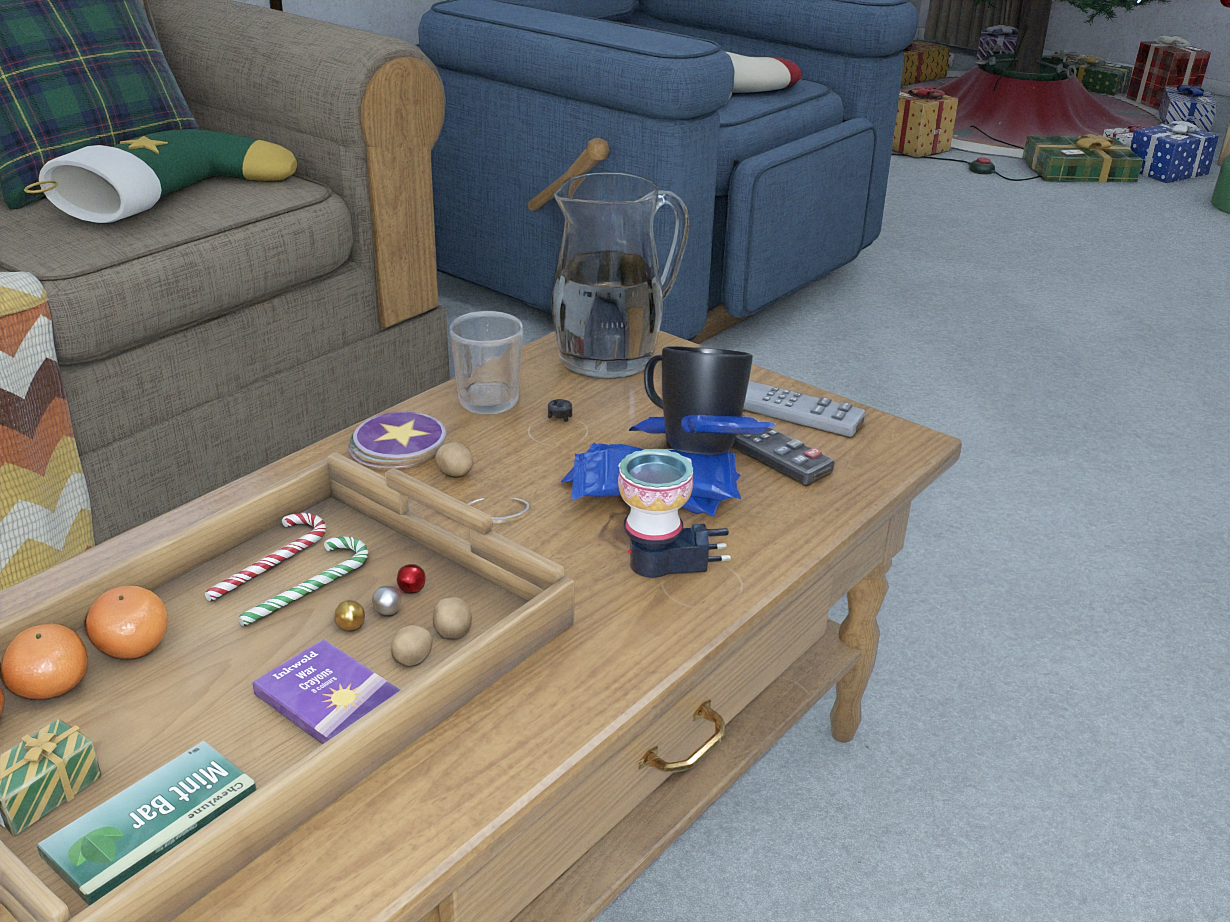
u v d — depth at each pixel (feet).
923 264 9.606
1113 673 5.416
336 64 6.333
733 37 9.027
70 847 2.581
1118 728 5.111
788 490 4.017
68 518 5.722
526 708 3.093
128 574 3.340
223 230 5.911
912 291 9.128
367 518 3.763
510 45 7.331
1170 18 14.758
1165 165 11.558
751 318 8.629
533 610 3.202
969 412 7.502
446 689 3.011
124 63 6.289
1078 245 10.071
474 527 3.448
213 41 6.882
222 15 6.974
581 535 3.764
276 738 2.936
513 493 3.961
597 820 3.226
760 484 4.045
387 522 3.721
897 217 10.539
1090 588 5.962
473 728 3.026
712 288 8.232
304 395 6.668
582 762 2.959
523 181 7.765
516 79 7.423
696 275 7.533
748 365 3.919
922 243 10.008
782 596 3.556
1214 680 5.387
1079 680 5.371
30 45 5.973
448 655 3.217
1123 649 5.562
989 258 9.757
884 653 5.504
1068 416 7.489
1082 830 4.623
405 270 6.901
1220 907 4.319
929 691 5.289
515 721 3.051
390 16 9.788
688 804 4.011
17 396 5.270
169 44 7.105
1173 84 13.792
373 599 3.337
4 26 5.934
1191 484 6.830
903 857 4.495
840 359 8.096
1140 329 8.643
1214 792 4.803
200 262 5.814
